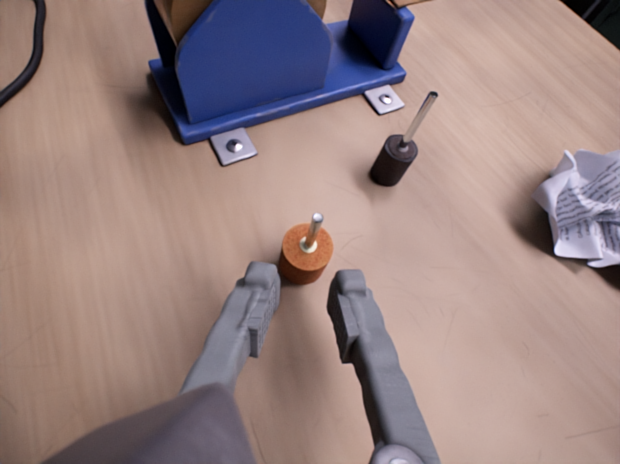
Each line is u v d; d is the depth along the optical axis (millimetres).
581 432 205
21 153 235
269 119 276
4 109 249
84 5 310
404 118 303
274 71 246
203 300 208
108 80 275
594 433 205
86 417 174
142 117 263
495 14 401
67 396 177
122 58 288
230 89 241
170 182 241
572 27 412
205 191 242
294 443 182
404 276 234
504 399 207
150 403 181
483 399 205
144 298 204
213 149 259
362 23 309
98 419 174
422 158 285
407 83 324
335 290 170
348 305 160
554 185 245
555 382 216
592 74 374
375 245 242
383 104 301
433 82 330
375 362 137
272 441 181
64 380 180
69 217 220
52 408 174
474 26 384
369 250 239
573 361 224
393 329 217
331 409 191
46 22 294
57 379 180
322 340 207
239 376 192
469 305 231
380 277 231
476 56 359
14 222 213
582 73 372
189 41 196
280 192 250
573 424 206
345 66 305
